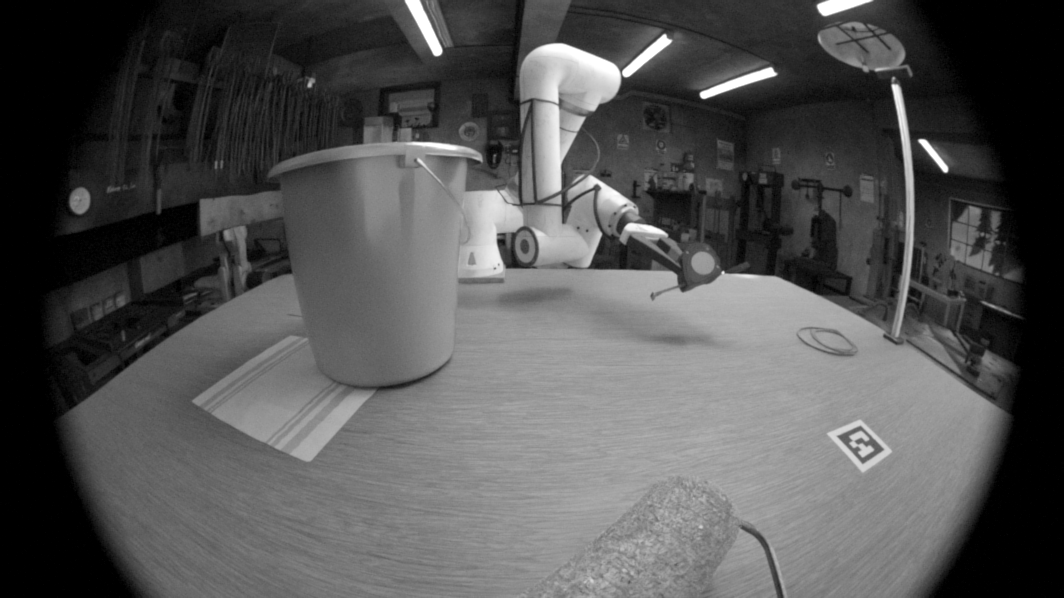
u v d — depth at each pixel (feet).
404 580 0.554
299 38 5.680
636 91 12.953
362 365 1.243
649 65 9.947
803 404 1.148
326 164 0.959
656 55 8.910
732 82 9.284
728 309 2.381
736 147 13.923
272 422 1.001
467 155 1.199
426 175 1.135
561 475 0.926
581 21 7.170
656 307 2.398
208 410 0.947
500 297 2.560
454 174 1.260
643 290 2.819
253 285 3.606
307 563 0.518
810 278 10.211
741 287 3.043
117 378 0.822
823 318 2.195
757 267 14.247
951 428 0.558
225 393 1.096
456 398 1.301
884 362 1.366
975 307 4.548
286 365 1.421
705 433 1.070
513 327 2.011
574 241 2.387
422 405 1.241
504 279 3.071
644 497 0.621
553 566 0.629
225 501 0.584
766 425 1.062
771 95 9.594
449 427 1.127
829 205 9.108
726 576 0.525
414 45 8.371
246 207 5.027
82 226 0.968
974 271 4.968
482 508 0.798
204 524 0.459
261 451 0.846
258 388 1.190
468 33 7.973
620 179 14.180
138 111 2.601
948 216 6.455
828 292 9.632
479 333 1.917
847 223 8.281
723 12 5.014
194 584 0.259
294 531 0.598
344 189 1.002
